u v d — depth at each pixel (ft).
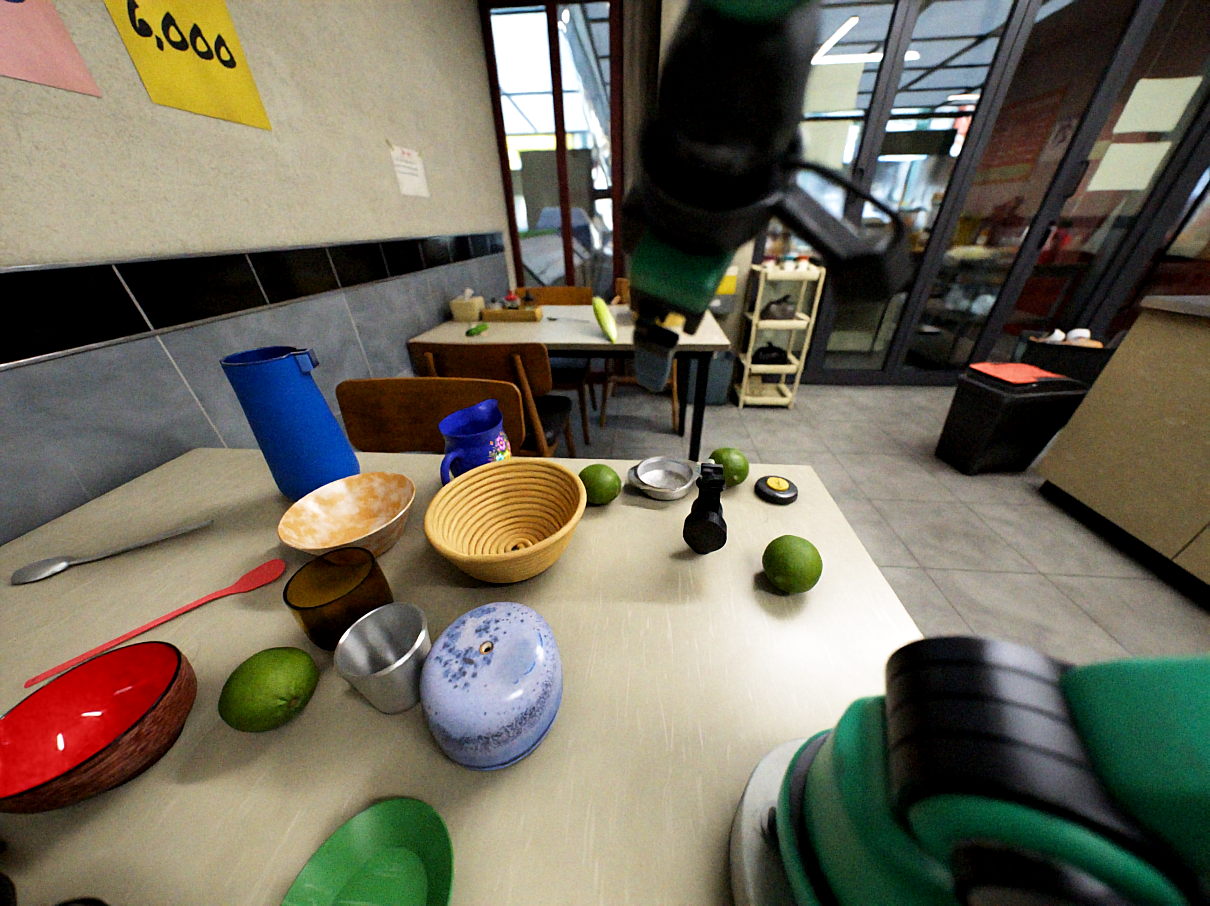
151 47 2.285
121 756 0.913
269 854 0.882
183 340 2.463
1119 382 4.702
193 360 2.521
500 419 1.999
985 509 5.442
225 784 0.995
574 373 6.511
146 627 1.376
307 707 1.150
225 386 2.718
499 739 0.917
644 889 0.826
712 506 1.502
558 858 0.868
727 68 0.317
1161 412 4.314
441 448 3.234
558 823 0.919
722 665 1.236
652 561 1.618
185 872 0.860
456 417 2.015
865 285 0.426
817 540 1.706
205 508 1.979
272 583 1.554
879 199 0.375
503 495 1.788
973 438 5.935
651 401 8.887
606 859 0.865
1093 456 4.953
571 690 1.179
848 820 0.534
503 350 3.879
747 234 0.446
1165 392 4.285
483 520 1.730
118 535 1.815
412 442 3.222
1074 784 0.363
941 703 0.461
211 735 1.091
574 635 1.335
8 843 0.906
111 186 2.134
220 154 2.671
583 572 1.574
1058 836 0.352
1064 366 6.912
